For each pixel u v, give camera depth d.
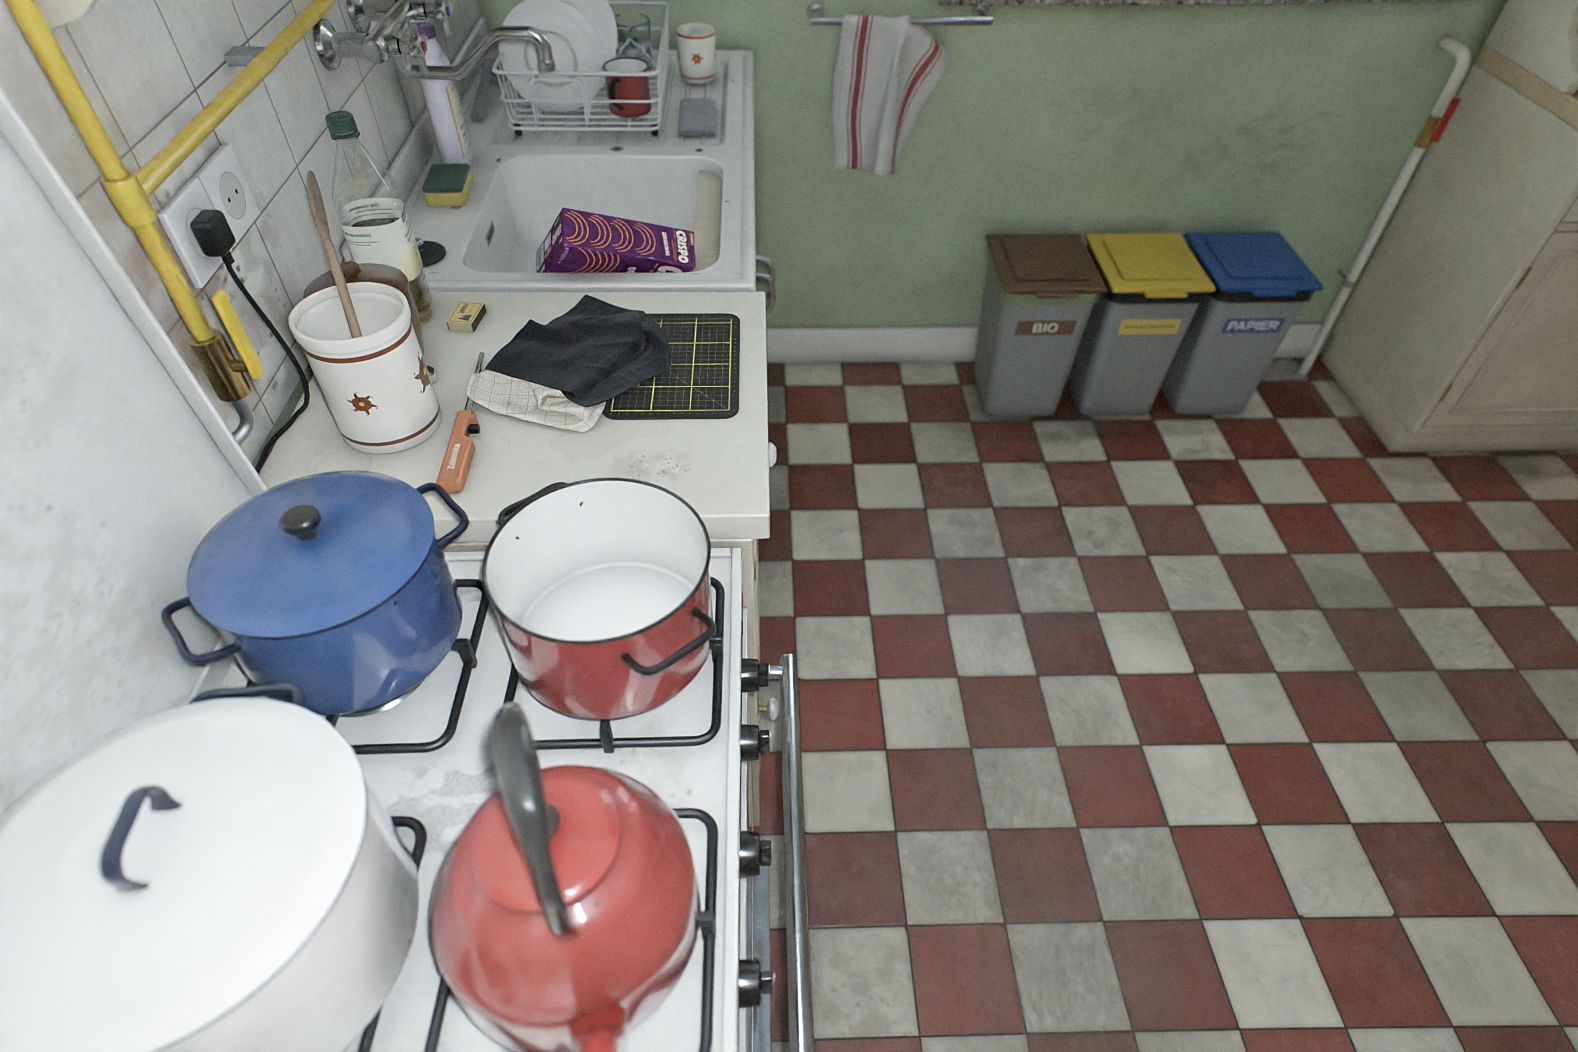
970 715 1.872
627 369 1.224
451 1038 0.711
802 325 2.641
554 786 0.653
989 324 2.443
